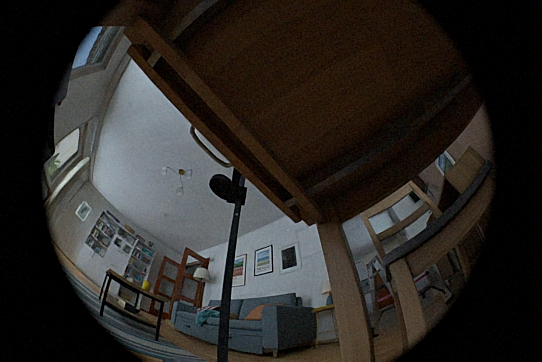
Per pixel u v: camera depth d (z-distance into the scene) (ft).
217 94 0.736
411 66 0.809
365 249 14.773
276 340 2.654
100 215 8.074
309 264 6.937
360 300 0.668
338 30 0.697
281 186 1.427
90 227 7.040
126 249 9.517
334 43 0.759
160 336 2.124
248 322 3.568
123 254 8.401
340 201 1.430
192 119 0.895
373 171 1.353
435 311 1.008
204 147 1.075
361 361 0.293
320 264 6.580
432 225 0.576
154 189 9.029
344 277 0.862
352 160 1.122
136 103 5.779
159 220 11.004
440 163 2.984
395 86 0.880
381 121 1.065
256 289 7.503
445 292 1.067
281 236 9.392
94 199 8.562
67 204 5.218
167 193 9.214
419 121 0.873
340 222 1.323
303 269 6.923
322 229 1.273
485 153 0.886
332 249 1.083
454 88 0.599
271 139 1.171
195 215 10.395
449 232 0.480
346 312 0.658
